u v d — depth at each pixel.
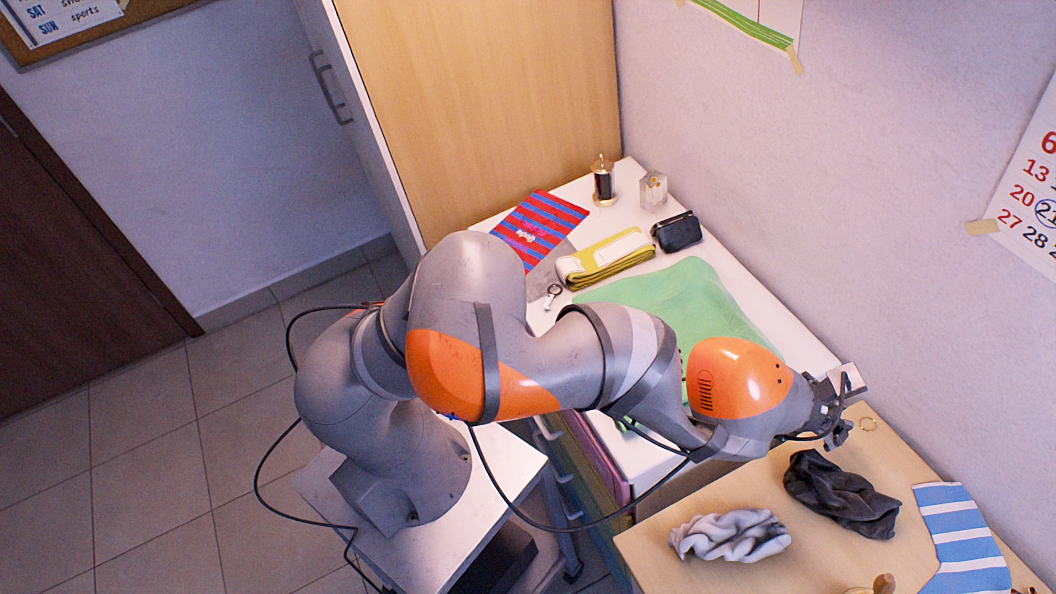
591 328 0.807
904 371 1.087
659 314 1.317
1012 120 0.731
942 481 1.089
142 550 2.193
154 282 2.522
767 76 1.083
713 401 0.886
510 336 0.755
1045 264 0.768
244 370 2.618
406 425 1.221
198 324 2.747
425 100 1.386
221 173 2.374
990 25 0.707
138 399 2.608
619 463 1.158
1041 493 0.924
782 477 1.136
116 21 1.927
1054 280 0.766
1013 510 0.989
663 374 0.819
